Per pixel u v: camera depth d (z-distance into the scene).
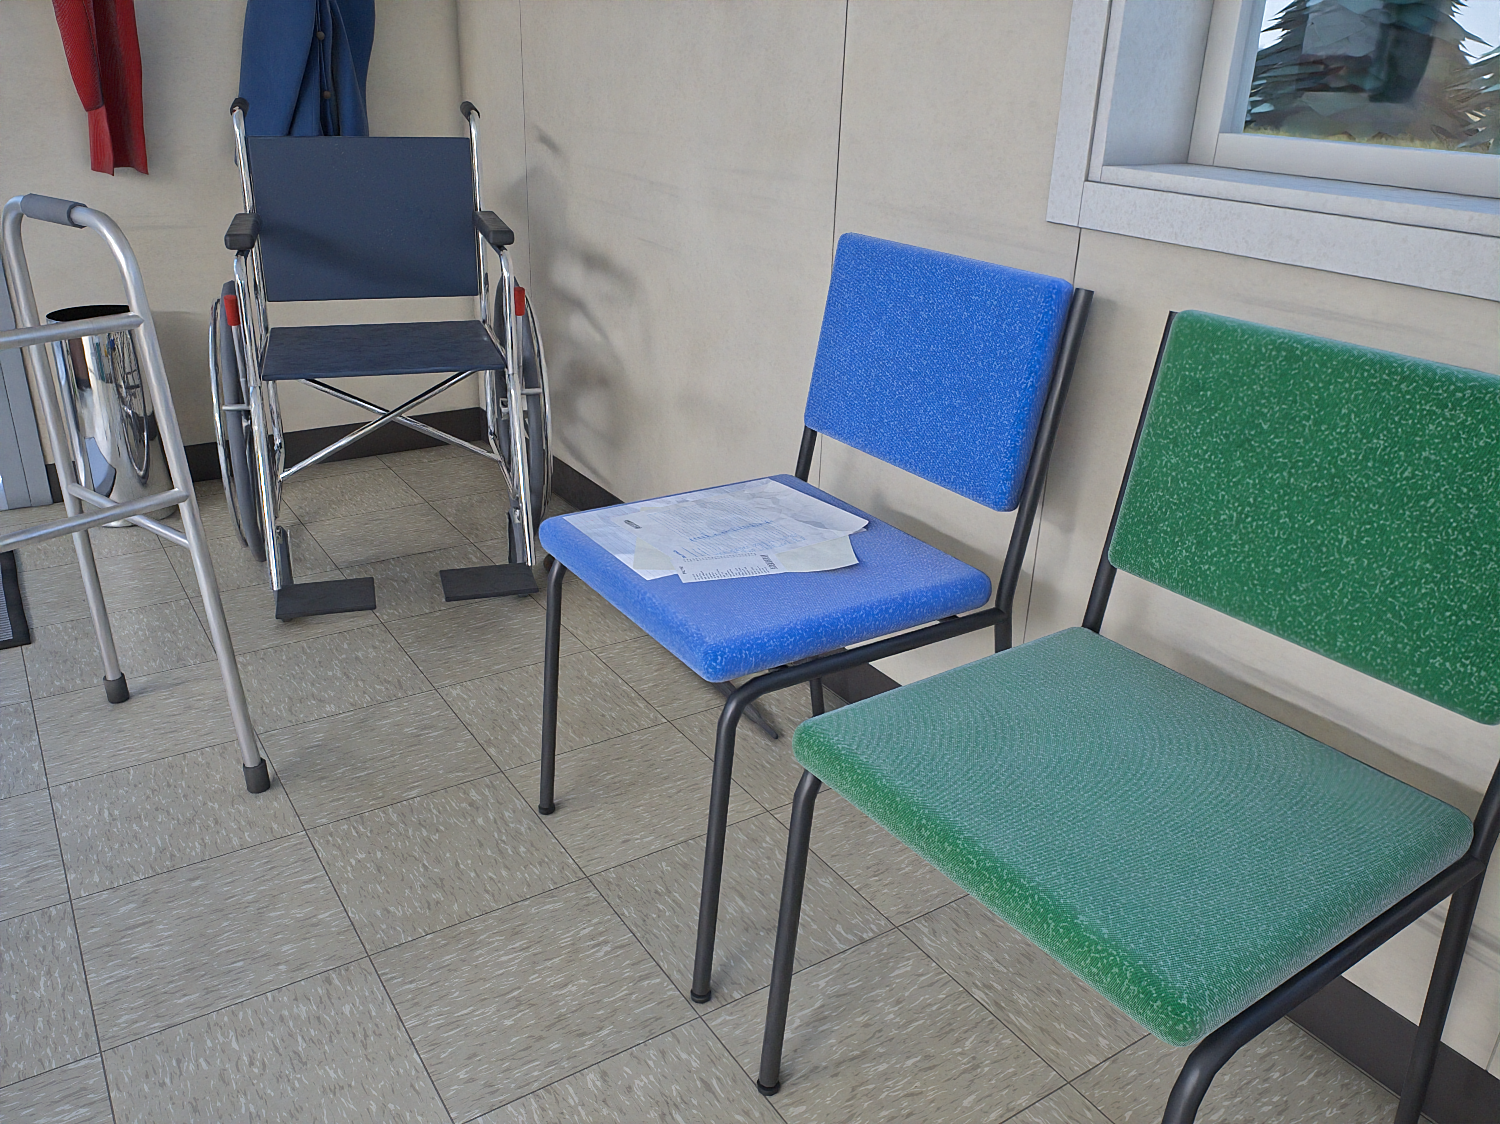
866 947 1.534
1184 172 1.380
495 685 2.129
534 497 2.505
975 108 1.586
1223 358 1.193
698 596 1.381
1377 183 1.316
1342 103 22.381
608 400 2.692
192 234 2.837
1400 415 1.058
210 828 1.717
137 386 2.665
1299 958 0.877
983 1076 1.344
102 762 1.863
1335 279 1.217
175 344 2.901
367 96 2.945
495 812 1.777
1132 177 1.398
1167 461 1.249
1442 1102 1.291
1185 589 1.240
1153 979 0.830
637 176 2.384
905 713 1.150
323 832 1.718
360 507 2.915
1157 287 1.400
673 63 2.190
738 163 2.077
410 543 2.716
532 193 2.820
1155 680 1.228
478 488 3.066
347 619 2.351
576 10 2.463
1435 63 21.937
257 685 2.101
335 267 2.480
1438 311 1.137
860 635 1.372
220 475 3.068
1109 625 1.566
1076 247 1.490
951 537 1.797
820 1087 1.323
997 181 1.579
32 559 2.566
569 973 1.473
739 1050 1.368
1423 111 22.538
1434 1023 1.152
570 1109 1.284
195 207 2.820
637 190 2.395
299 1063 1.329
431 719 2.015
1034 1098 1.318
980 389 1.472
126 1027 1.368
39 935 1.501
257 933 1.520
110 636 1.981
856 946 1.535
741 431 2.241
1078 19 1.411
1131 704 1.181
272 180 2.379
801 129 1.910
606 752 1.939
